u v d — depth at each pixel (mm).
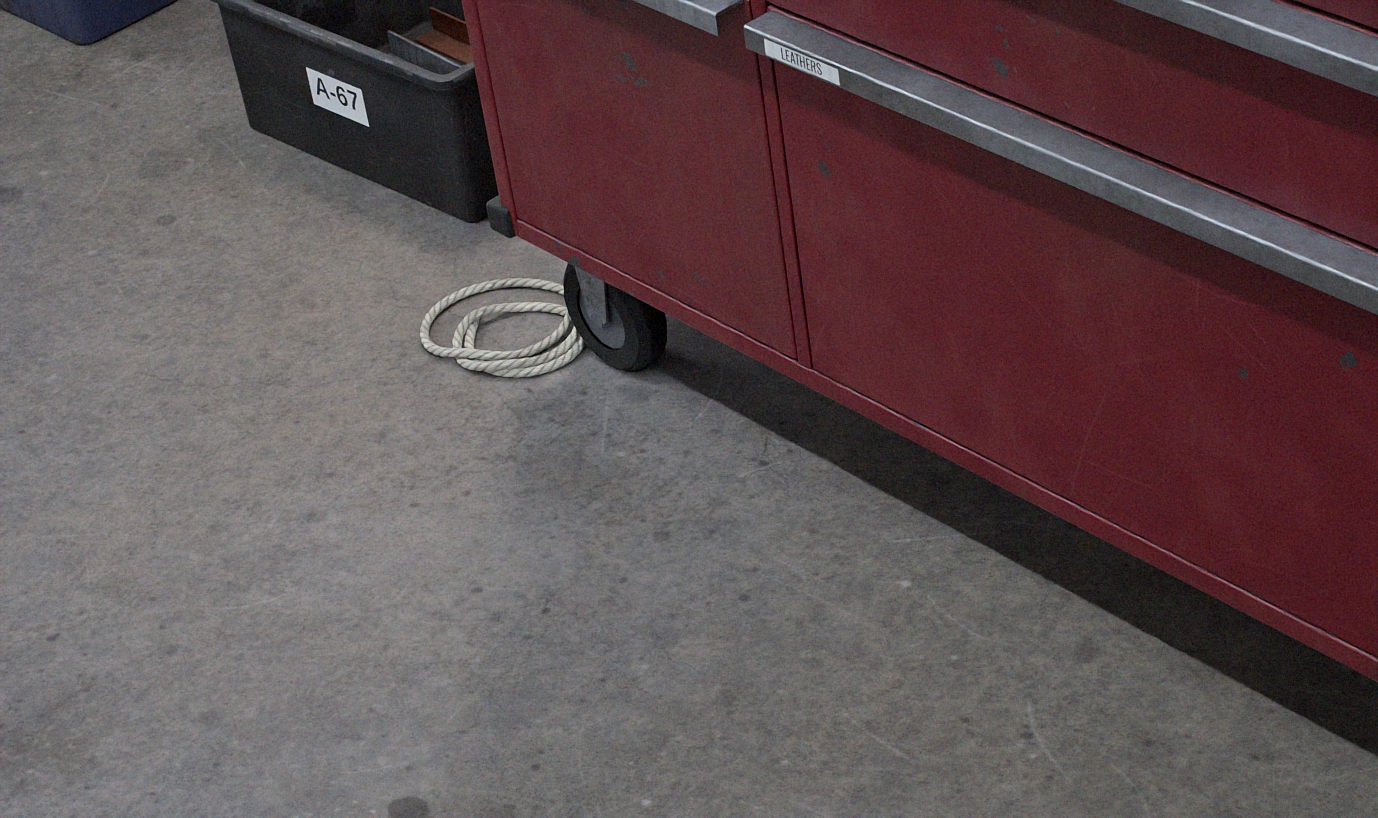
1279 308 2126
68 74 3598
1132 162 2161
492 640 2653
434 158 3195
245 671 2660
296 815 2502
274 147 3397
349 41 3193
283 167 3359
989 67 2239
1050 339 2339
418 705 2595
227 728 2601
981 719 2492
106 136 3465
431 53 3453
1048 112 2213
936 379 2478
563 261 3133
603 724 2545
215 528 2835
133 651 2702
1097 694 2499
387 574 2747
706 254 2650
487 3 2726
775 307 2607
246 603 2738
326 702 2613
